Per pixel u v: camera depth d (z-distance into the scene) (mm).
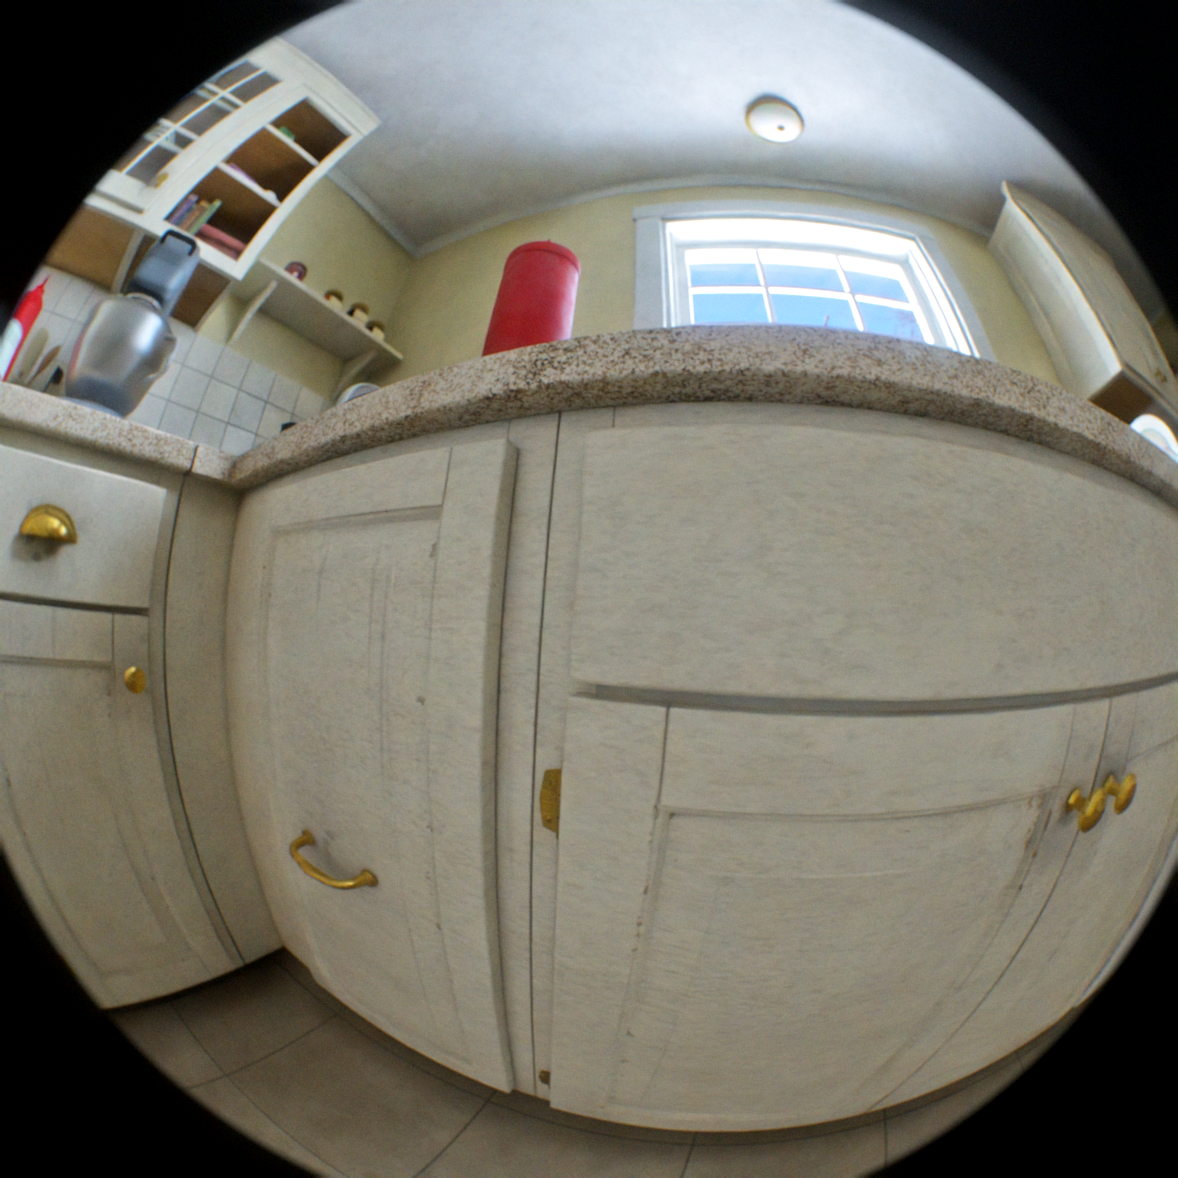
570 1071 188
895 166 478
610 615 216
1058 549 129
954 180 370
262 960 346
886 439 175
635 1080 174
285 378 875
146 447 236
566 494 251
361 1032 293
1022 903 100
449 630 246
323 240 802
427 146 673
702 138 664
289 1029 219
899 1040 106
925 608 164
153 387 461
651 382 215
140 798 216
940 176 396
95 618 193
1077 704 114
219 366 642
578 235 991
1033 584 138
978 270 555
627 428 222
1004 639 144
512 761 248
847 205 709
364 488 285
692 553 206
